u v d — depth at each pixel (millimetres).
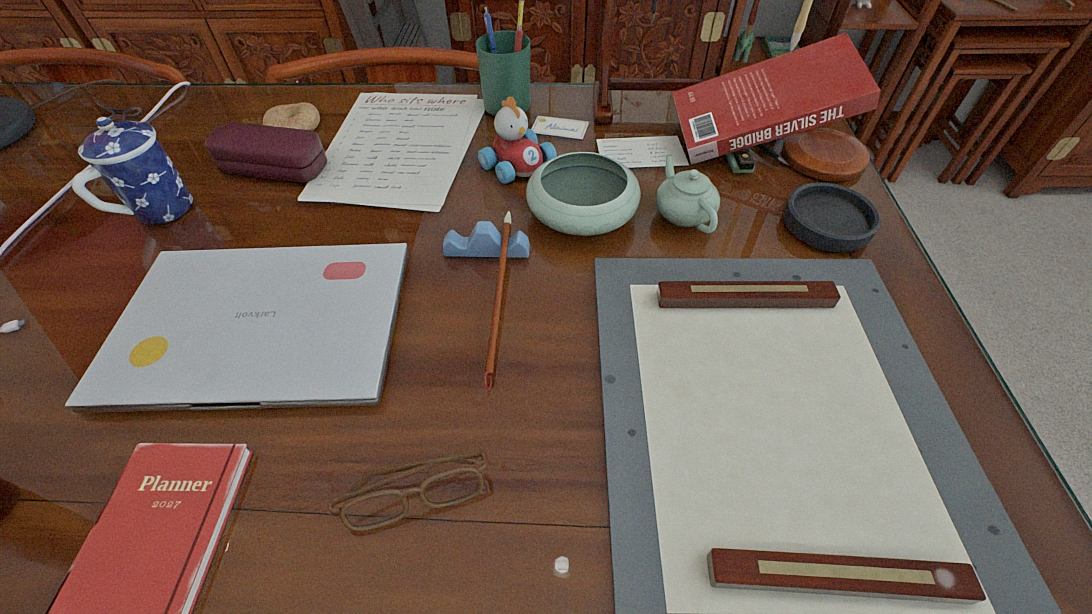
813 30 1798
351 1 1514
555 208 637
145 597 407
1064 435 1370
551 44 1686
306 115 833
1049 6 1588
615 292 611
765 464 475
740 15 1659
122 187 656
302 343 554
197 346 555
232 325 572
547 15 1613
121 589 411
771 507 451
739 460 478
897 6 1738
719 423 502
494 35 830
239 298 597
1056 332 1579
